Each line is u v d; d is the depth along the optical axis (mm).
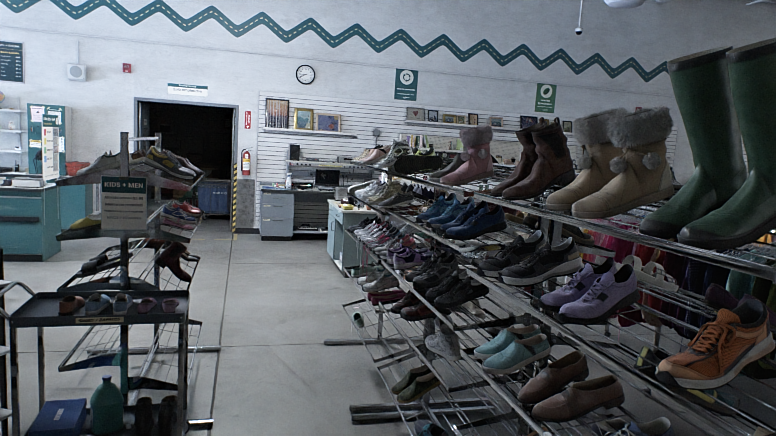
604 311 1469
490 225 2340
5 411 2903
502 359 1900
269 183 9628
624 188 1399
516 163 2663
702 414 995
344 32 9619
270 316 5336
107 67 8778
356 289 6517
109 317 2592
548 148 1821
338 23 9573
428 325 3485
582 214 1415
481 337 5136
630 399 4019
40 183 6765
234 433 3212
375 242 3839
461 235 2300
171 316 2672
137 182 2973
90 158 8906
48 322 2522
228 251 8143
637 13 10992
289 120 9585
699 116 1141
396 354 3578
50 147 6920
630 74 11152
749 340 1130
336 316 5469
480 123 10477
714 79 1108
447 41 10103
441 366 4395
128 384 3136
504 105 10566
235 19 9148
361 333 5030
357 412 3557
